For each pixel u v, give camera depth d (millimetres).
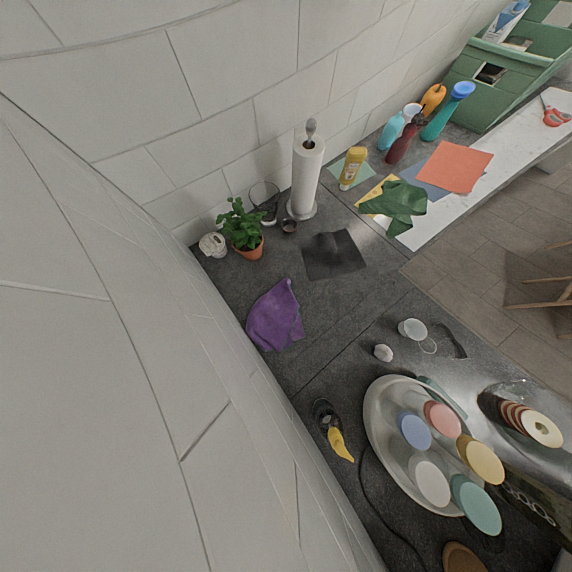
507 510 421
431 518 412
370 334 534
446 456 412
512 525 415
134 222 336
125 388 117
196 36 325
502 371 503
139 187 420
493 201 1823
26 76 274
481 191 711
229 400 215
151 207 466
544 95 865
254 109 448
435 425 363
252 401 265
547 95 864
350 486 424
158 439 116
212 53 347
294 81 464
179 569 95
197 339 236
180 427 133
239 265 619
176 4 298
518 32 869
